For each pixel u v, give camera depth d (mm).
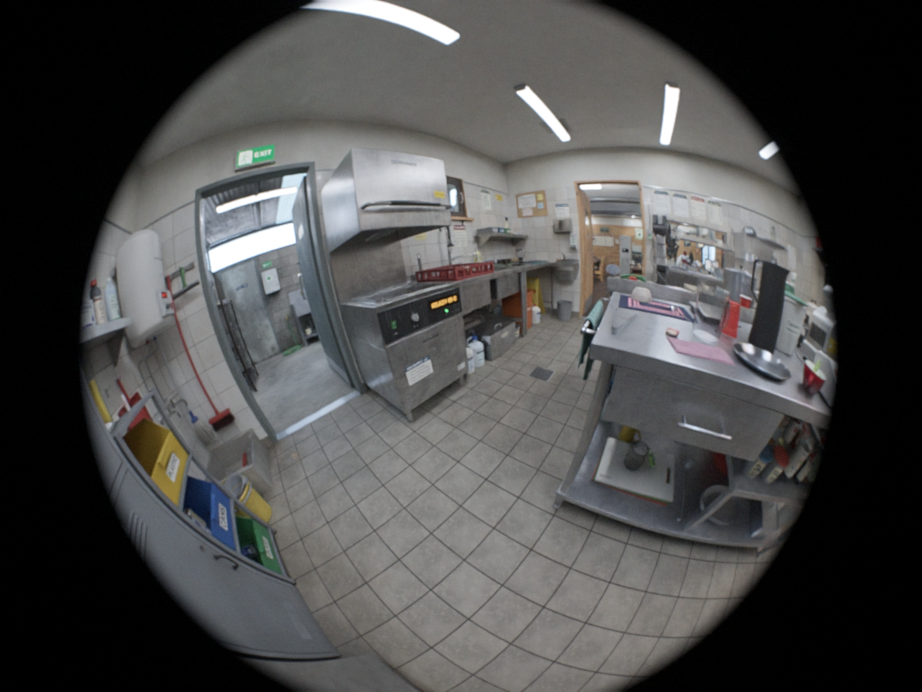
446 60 493
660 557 333
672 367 297
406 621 348
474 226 2470
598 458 802
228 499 430
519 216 2923
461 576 549
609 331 458
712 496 326
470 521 794
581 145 1663
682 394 294
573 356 2007
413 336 1286
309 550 584
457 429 1371
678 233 1329
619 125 952
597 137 1353
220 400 901
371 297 1558
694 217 1183
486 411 1497
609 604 265
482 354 2040
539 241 2919
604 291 4609
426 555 647
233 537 291
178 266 484
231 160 487
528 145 1918
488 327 2240
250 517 558
